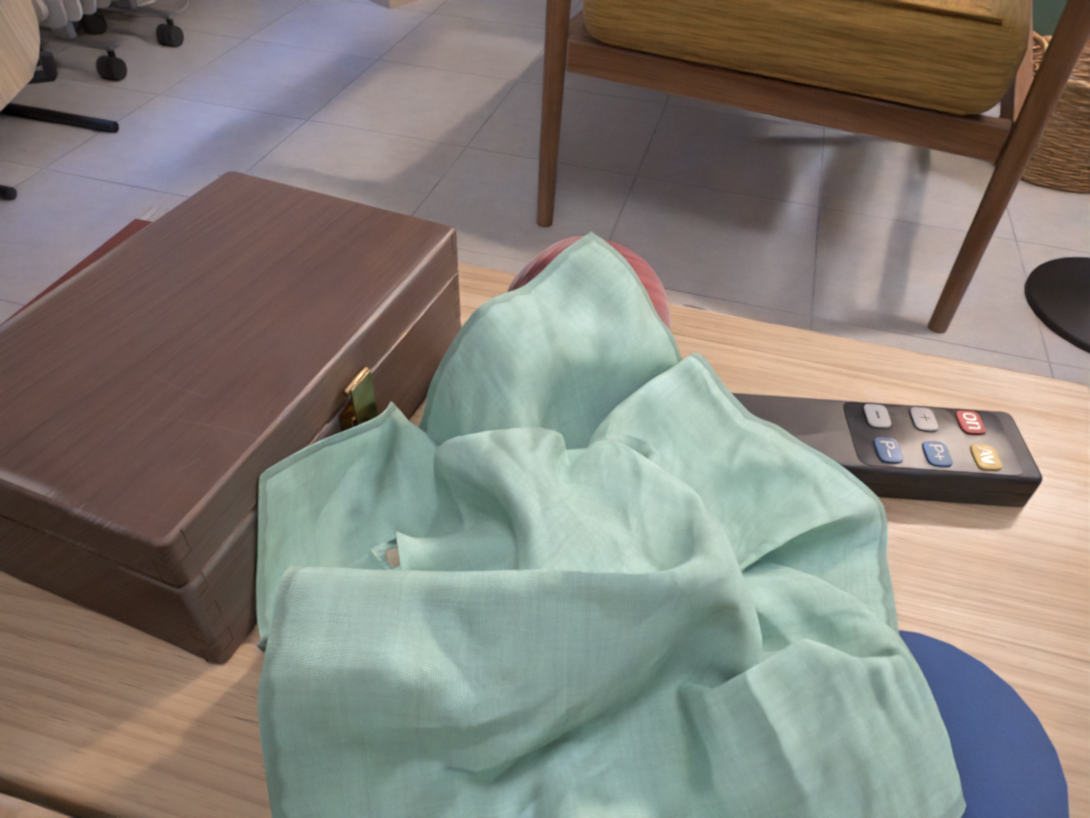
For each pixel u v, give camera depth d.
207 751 0.269
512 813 0.258
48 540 0.270
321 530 0.318
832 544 0.333
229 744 0.271
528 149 1.507
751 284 1.220
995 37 0.889
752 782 0.250
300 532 0.310
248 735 0.273
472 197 1.371
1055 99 0.922
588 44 1.106
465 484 0.285
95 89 1.613
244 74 1.697
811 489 0.341
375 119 1.570
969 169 1.526
